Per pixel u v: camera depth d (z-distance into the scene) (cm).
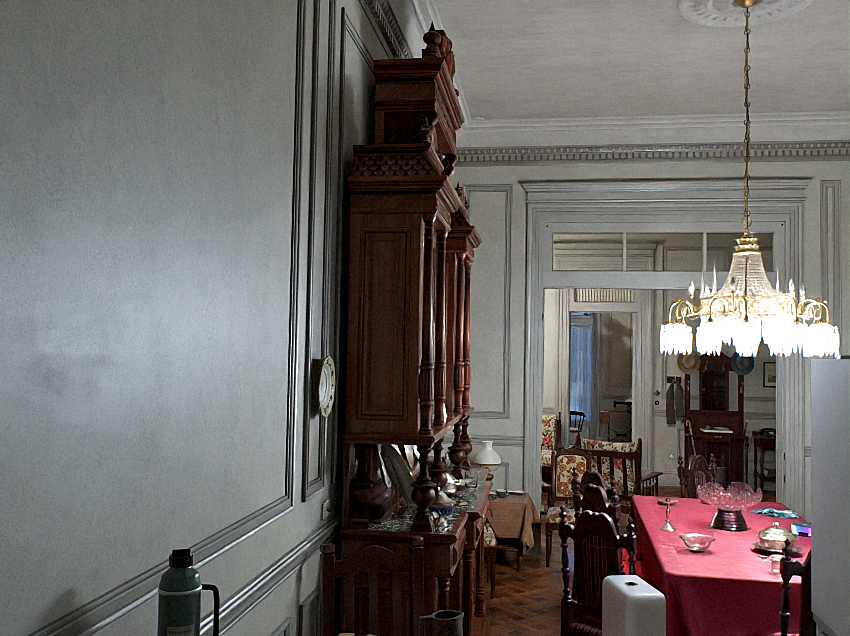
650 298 1185.7
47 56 157.8
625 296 1199.9
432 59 425.8
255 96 270.7
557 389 1200.0
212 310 237.7
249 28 264.6
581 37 555.8
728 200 741.2
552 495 751.4
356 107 414.7
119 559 187.0
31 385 154.1
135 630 194.8
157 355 204.2
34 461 155.3
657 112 723.5
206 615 235.3
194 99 223.9
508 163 776.7
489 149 774.0
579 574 419.0
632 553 396.5
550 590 641.6
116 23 182.9
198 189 227.2
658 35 549.9
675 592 404.7
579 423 1550.6
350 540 372.5
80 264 169.9
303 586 332.2
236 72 253.9
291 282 310.4
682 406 1165.3
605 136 756.1
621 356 1614.9
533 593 632.6
